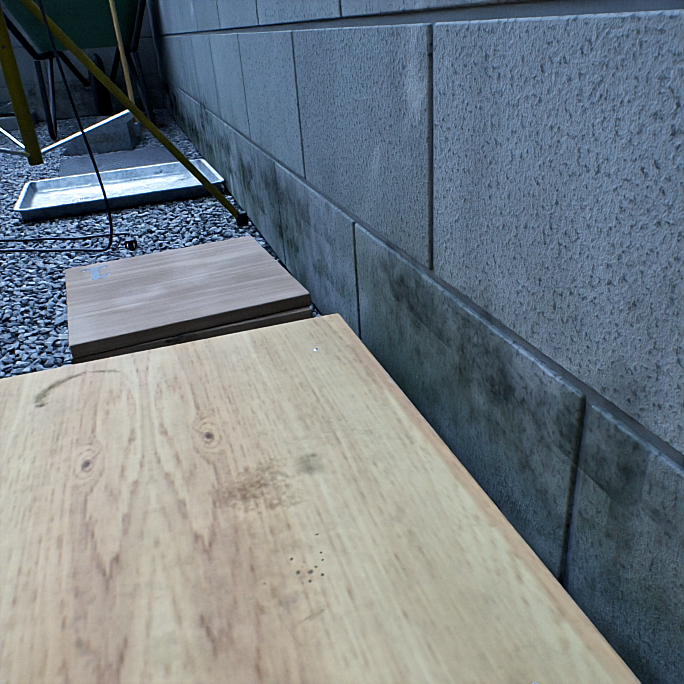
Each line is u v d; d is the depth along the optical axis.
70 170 2.131
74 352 0.740
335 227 0.766
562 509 0.398
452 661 0.326
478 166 0.413
